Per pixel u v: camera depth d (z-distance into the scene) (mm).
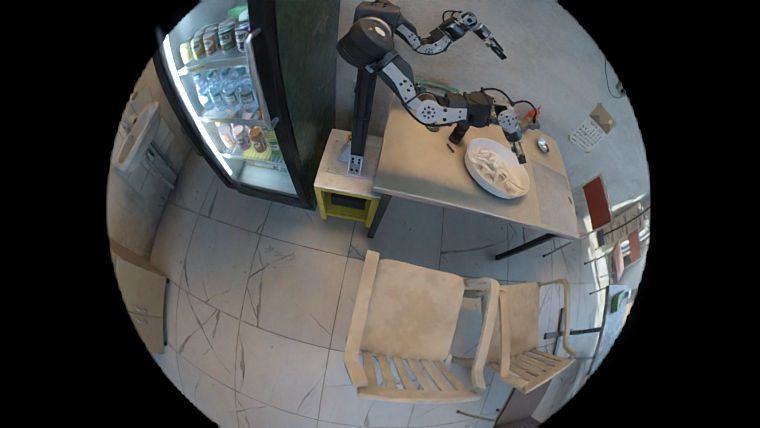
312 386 995
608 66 394
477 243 1536
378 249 1421
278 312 1164
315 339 1136
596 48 366
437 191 769
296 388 967
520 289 991
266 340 1073
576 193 1532
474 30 551
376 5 404
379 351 803
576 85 693
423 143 849
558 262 1578
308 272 1297
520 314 933
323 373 1048
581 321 1344
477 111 474
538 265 1536
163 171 1164
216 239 1261
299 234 1382
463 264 1458
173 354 775
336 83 1149
